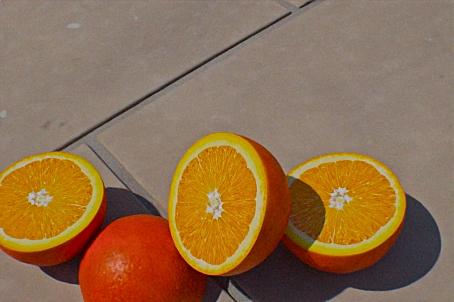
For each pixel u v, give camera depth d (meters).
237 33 0.557
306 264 0.397
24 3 0.620
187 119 0.491
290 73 0.517
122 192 0.447
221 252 0.344
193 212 0.366
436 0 0.572
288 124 0.479
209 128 0.483
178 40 0.557
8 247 0.369
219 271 0.342
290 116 0.485
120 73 0.534
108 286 0.357
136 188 0.454
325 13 0.568
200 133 0.480
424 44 0.530
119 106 0.507
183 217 0.371
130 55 0.549
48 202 0.390
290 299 0.382
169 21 0.577
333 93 0.498
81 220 0.379
